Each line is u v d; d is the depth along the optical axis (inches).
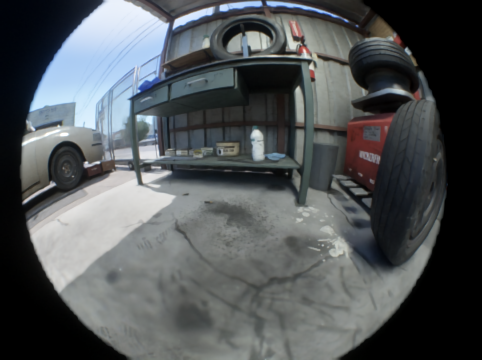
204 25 37.73
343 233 15.85
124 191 35.31
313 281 9.69
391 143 6.46
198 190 37.73
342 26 17.60
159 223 21.71
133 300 6.33
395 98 7.50
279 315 6.69
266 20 19.53
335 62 30.18
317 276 10.18
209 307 8.12
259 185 40.46
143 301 6.81
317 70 34.71
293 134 40.97
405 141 4.13
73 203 20.63
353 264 9.44
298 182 41.38
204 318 6.72
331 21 18.75
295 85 29.65
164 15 28.99
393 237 4.67
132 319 3.83
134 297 6.79
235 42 39.13
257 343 3.87
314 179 34.49
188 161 37.05
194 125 53.91
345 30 18.30
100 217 19.31
